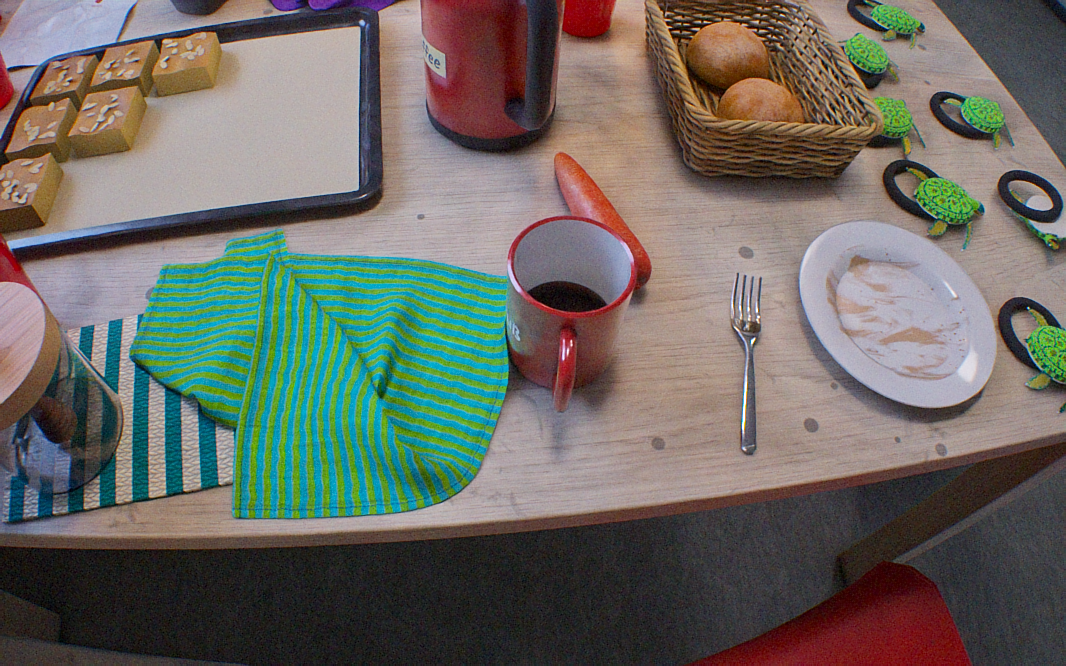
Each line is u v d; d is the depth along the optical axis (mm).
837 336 506
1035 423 489
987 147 691
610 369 497
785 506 1221
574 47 721
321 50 694
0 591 841
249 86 655
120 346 477
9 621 846
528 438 463
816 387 498
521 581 1123
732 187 612
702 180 614
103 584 1048
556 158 590
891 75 751
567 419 473
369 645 1044
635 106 669
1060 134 2008
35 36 719
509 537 1166
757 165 597
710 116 545
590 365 461
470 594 1105
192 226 551
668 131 650
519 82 557
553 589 1119
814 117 671
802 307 540
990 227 615
